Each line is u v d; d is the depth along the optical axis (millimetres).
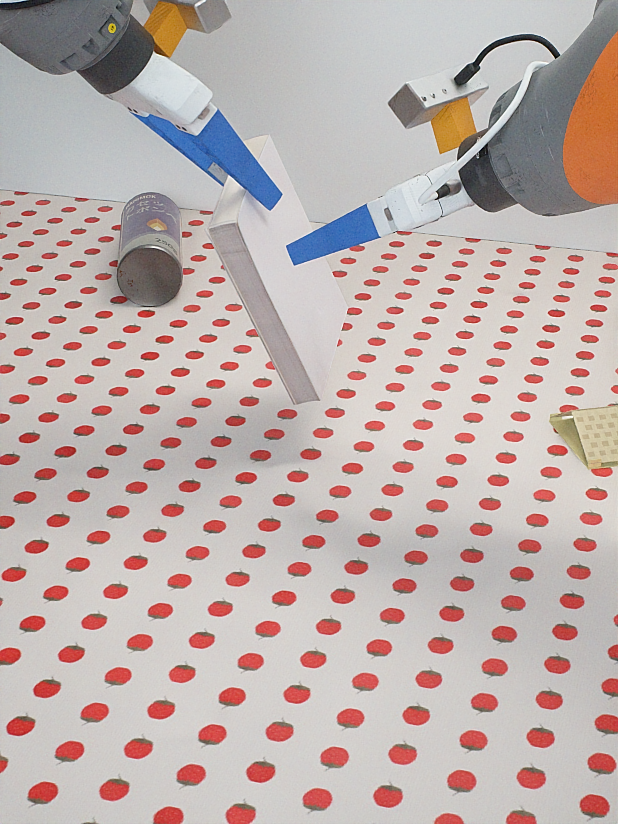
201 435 1375
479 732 1011
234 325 1590
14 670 1066
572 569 1186
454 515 1256
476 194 1118
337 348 1542
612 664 1078
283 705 1034
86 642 1096
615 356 1530
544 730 1013
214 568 1183
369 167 1815
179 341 1554
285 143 1830
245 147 1207
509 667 1074
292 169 1842
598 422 1347
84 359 1514
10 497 1276
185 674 1064
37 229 1835
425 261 1753
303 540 1220
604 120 999
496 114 1087
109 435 1374
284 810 943
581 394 1454
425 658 1082
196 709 1030
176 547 1209
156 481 1301
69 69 1125
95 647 1091
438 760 986
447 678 1062
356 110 1789
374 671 1069
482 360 1520
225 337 1563
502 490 1293
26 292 1664
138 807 944
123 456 1340
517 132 1057
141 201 1724
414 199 1103
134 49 1146
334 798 953
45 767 977
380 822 934
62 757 985
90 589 1156
